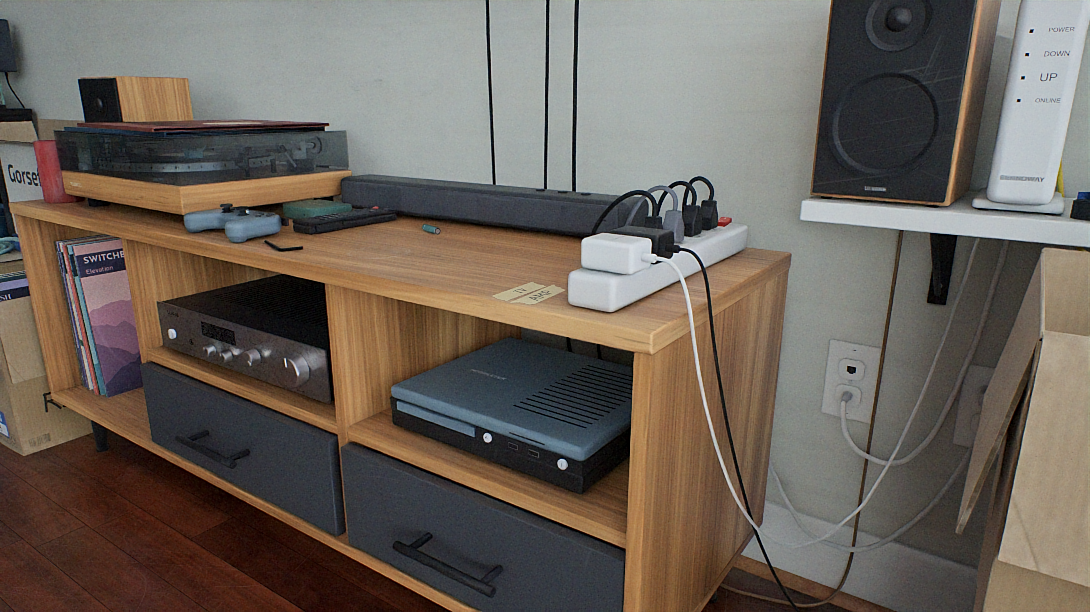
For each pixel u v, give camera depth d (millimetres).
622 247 659
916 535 1013
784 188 1007
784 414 1085
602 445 792
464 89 1293
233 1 1613
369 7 1380
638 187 1138
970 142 761
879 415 1004
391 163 1443
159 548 1208
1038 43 637
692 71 1044
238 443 1092
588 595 744
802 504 1102
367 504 934
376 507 924
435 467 863
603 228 987
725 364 802
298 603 1077
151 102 1426
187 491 1382
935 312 933
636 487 674
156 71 1860
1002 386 523
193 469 1195
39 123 2242
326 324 1080
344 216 1104
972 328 912
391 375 1001
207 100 1759
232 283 1349
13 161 2086
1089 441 401
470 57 1269
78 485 1403
